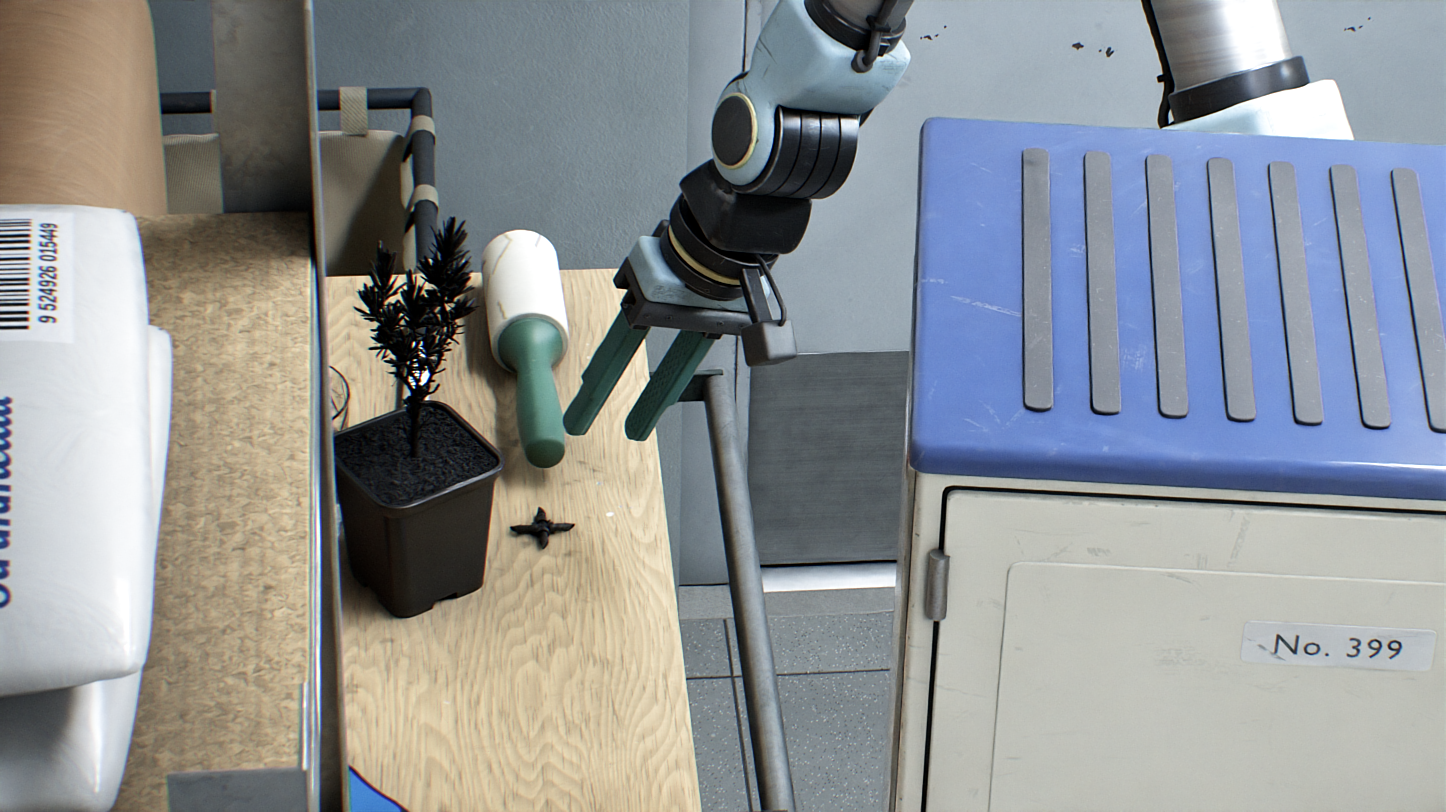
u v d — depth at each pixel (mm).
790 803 2315
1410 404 1572
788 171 2189
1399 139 3607
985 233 1659
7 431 1134
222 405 1256
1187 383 1575
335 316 2594
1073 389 1567
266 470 1228
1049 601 1571
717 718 3622
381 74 3282
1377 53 3548
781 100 2171
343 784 1470
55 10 1864
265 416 1252
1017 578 1564
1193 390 1571
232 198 1350
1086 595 1569
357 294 2617
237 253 1329
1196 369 1584
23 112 1783
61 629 1070
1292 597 1569
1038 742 1615
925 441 1532
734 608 2474
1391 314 1626
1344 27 3526
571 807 2202
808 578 3798
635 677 2301
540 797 2208
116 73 1856
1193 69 2002
